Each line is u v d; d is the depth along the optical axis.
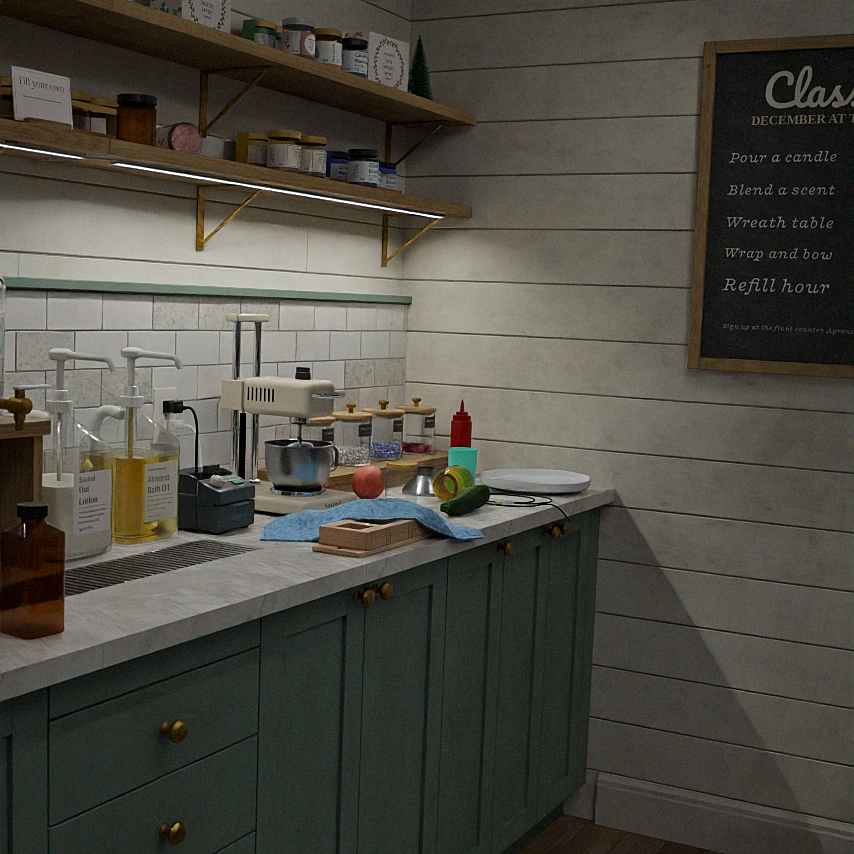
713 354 3.159
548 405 3.391
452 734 2.668
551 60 3.325
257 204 2.966
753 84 3.069
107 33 2.385
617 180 3.261
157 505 2.316
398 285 3.568
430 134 3.388
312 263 3.185
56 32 2.373
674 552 3.250
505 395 3.449
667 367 3.229
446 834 2.680
